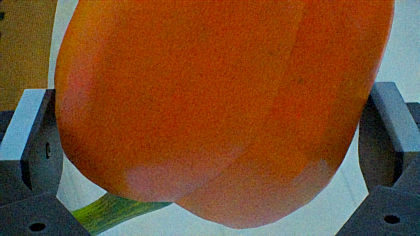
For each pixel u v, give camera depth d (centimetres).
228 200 18.3
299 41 17.3
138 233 55.3
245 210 18.4
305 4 17.2
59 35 60.3
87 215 21.1
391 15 18.3
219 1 16.7
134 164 17.4
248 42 16.9
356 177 55.4
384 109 18.4
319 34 17.3
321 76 17.5
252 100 17.3
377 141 18.5
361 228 13.2
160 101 16.9
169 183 17.7
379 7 17.7
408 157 16.8
